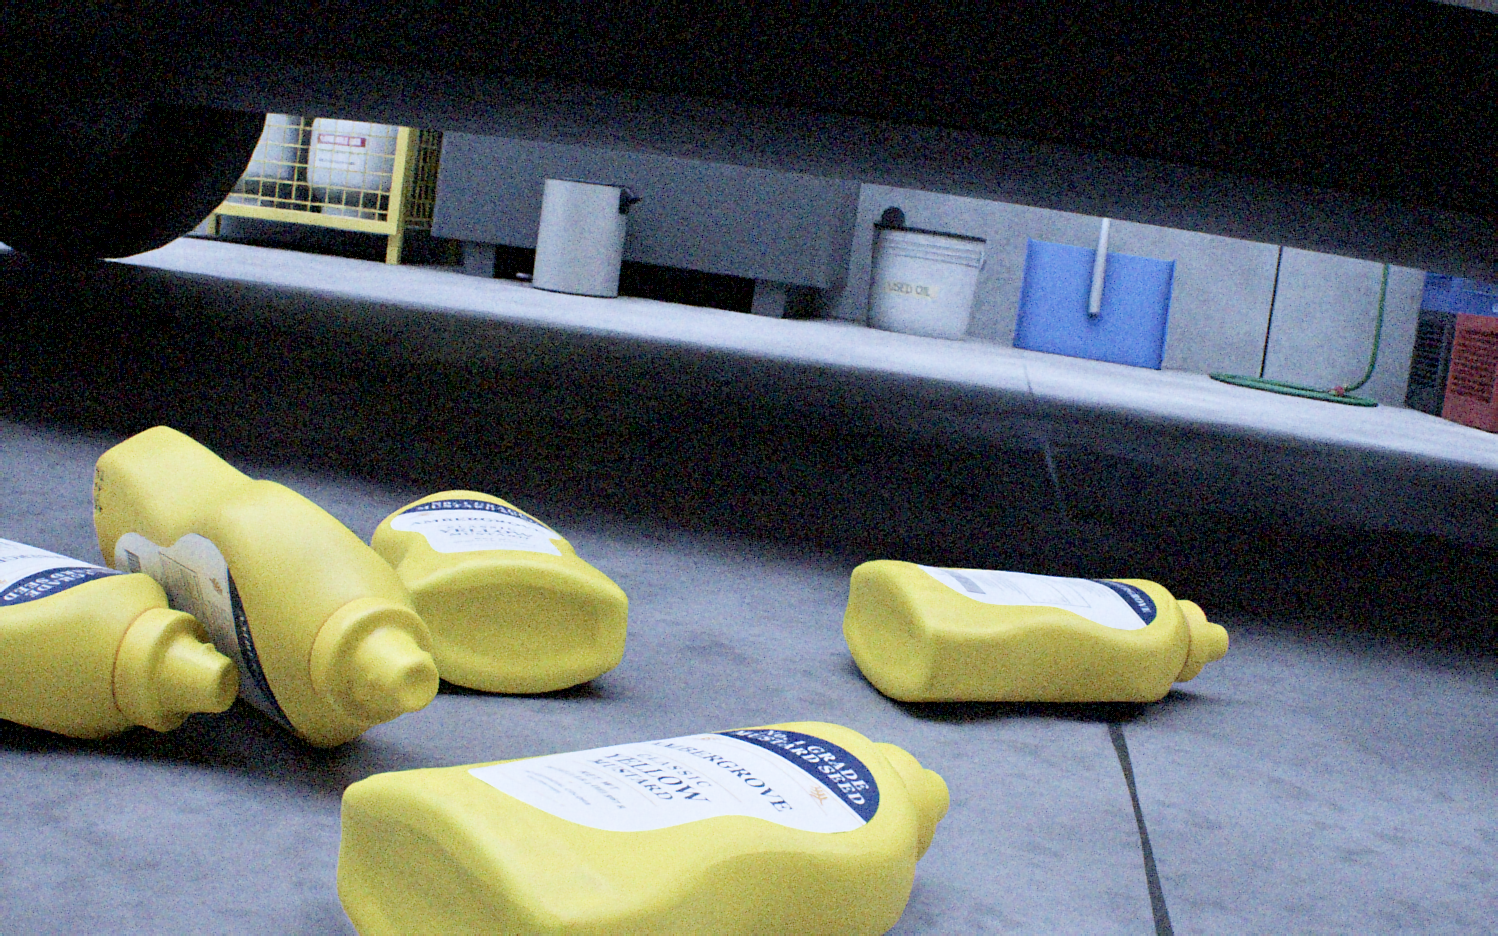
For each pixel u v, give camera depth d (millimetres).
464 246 4772
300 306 2473
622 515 1090
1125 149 1218
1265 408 3292
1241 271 4464
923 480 1467
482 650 644
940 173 1891
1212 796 643
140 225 2785
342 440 1238
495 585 640
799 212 4004
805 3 1236
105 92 2374
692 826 398
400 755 565
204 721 565
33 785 478
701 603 866
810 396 2118
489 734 603
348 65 1362
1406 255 2003
